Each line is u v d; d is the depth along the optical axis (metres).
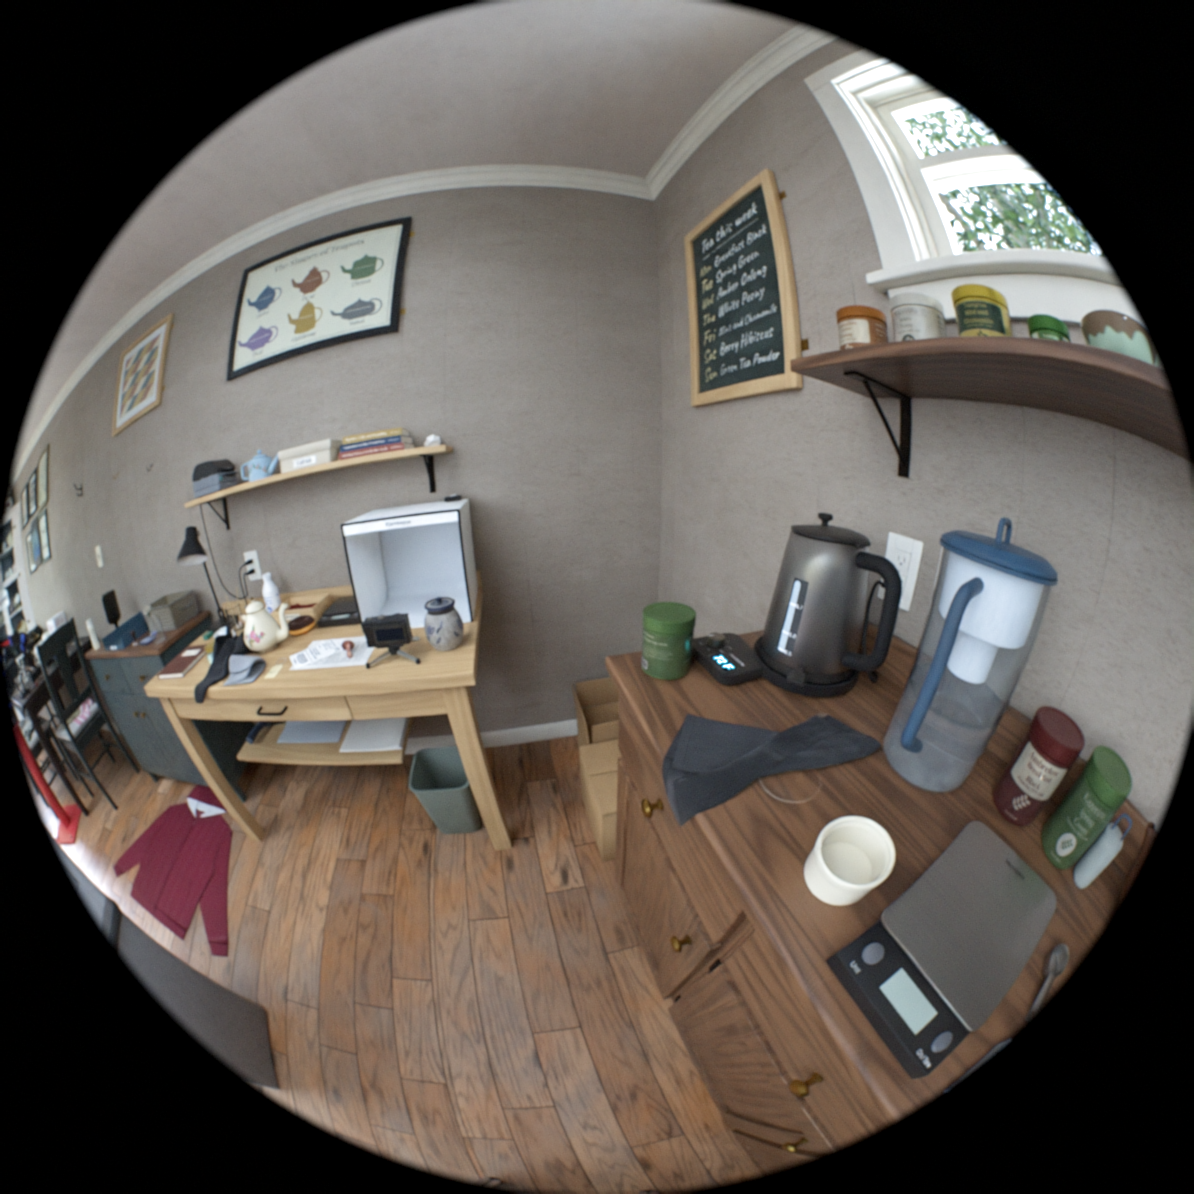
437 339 0.976
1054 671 0.207
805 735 0.389
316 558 1.099
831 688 0.451
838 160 0.242
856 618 0.438
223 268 0.485
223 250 0.422
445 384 1.043
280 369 0.818
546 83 0.278
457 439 1.121
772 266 0.553
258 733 0.962
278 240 0.559
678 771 0.364
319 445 0.859
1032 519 0.236
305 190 0.424
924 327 0.250
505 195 0.796
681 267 0.909
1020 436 0.226
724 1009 0.257
